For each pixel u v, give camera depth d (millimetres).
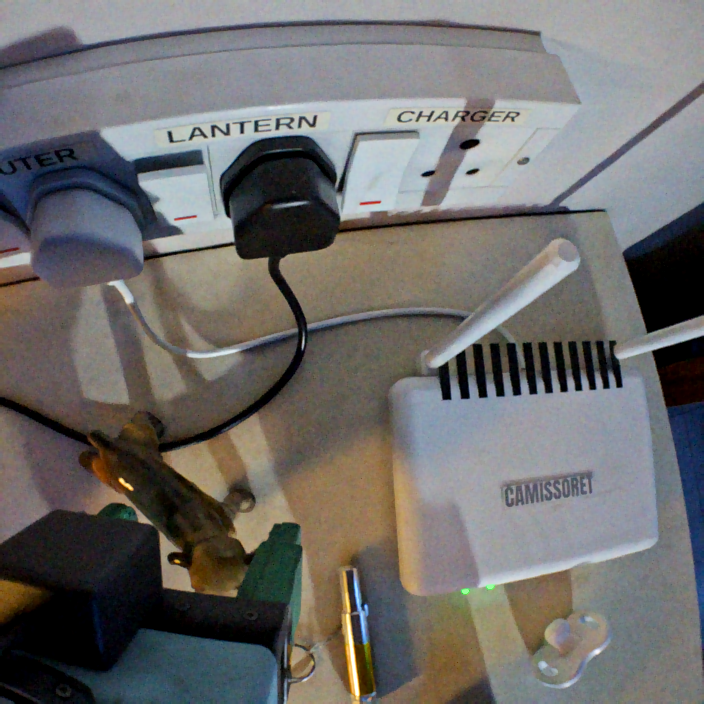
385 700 249
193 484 220
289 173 142
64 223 127
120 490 206
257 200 143
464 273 313
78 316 266
